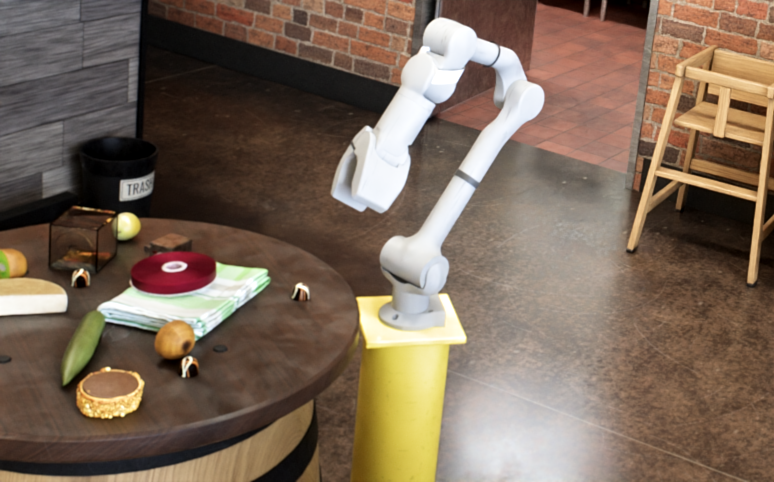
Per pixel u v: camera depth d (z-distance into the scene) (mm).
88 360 1830
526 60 6790
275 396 1842
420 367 2284
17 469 1756
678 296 4524
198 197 4721
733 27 5145
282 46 6046
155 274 2056
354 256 4446
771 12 5071
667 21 5253
